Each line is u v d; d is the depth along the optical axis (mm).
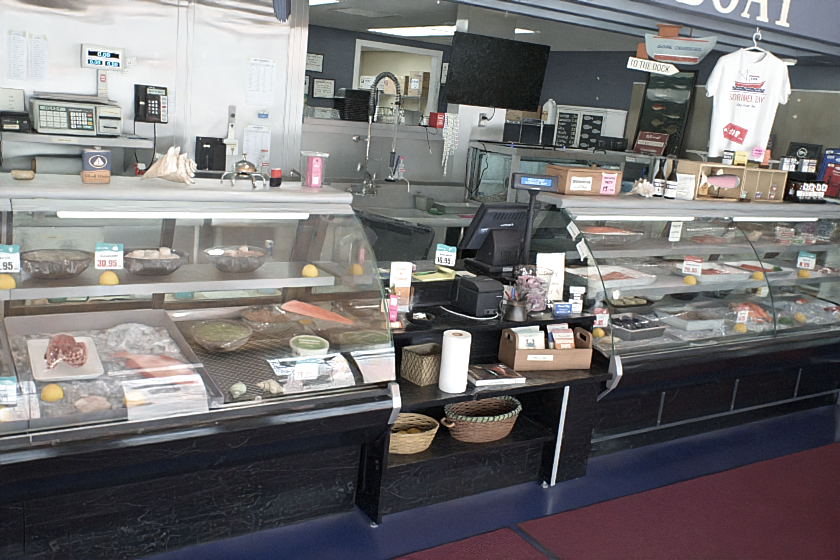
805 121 6973
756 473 4039
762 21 4685
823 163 6809
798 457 4296
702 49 4961
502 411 3670
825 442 4568
